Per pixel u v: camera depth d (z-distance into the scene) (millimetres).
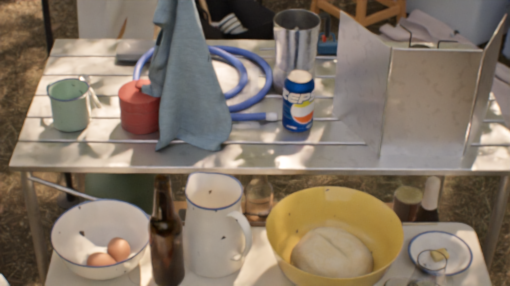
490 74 1667
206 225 1457
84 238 1568
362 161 1641
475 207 2745
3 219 2663
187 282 1510
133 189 1990
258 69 1915
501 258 2544
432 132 1627
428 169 1624
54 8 3862
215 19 3701
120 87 1705
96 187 2001
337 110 1754
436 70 1546
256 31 3333
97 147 1666
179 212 2208
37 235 1739
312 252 1476
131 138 1692
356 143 1692
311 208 1575
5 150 2964
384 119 1761
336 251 1475
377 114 1620
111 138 1691
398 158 1650
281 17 1796
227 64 1931
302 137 1703
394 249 1482
